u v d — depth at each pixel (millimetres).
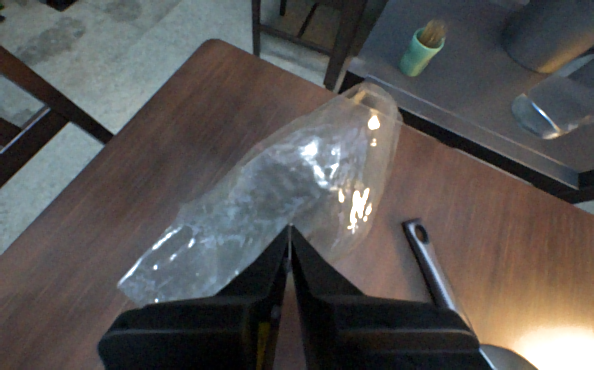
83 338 169
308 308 74
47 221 194
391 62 390
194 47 1238
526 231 230
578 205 1119
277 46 1294
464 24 441
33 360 163
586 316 207
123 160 218
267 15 1371
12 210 884
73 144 995
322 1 876
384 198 229
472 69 402
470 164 251
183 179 217
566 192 352
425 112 360
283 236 108
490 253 219
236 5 1376
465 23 442
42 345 166
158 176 216
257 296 66
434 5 453
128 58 1174
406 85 375
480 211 233
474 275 211
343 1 850
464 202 235
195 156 226
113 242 193
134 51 1193
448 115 362
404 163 244
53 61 1128
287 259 94
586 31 337
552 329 201
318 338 63
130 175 213
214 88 255
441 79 387
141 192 209
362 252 209
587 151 362
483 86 390
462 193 238
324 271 80
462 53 413
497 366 107
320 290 70
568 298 211
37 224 192
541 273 217
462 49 417
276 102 256
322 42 1336
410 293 201
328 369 52
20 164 393
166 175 217
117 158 218
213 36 1276
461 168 248
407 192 233
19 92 1055
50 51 1146
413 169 243
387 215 223
